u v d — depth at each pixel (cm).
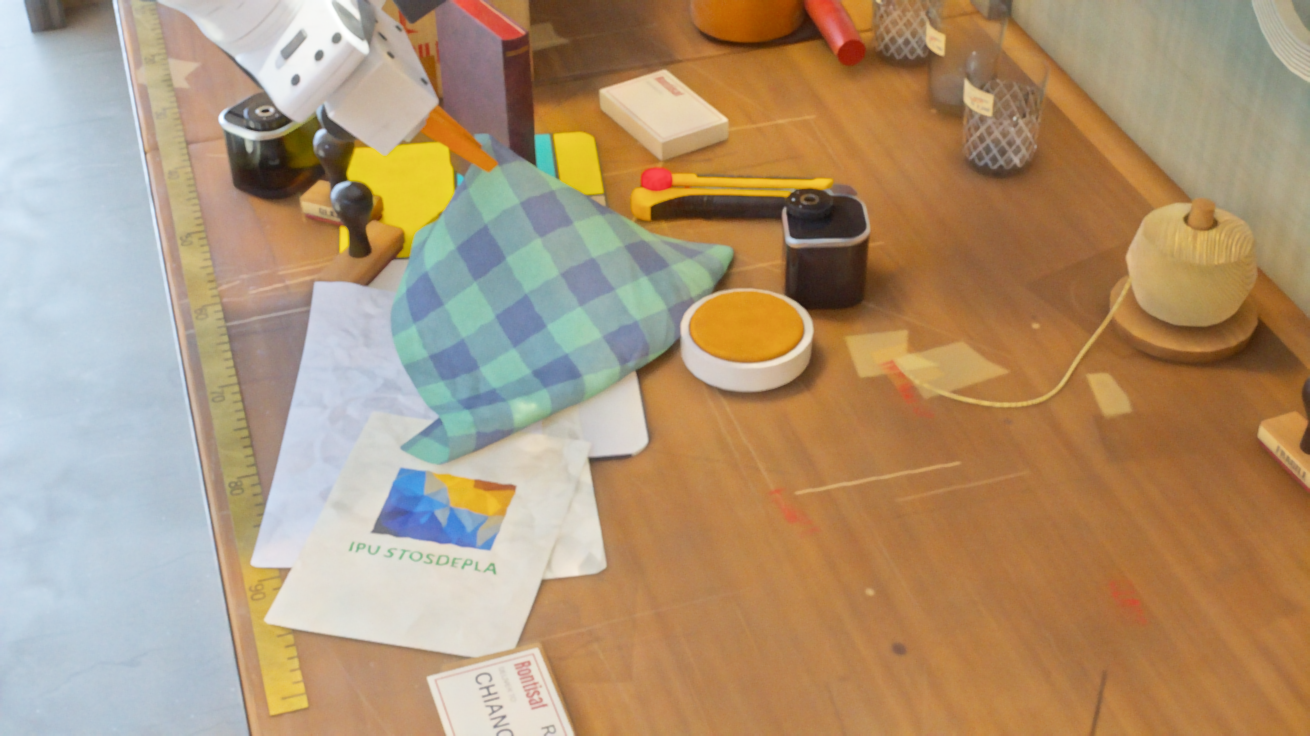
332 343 132.3
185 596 240.0
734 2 164.2
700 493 120.3
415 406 126.7
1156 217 130.5
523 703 103.4
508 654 106.5
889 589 113.2
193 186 149.8
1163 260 127.7
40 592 240.9
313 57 111.7
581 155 152.3
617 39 168.4
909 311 135.5
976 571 114.3
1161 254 127.7
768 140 154.4
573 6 173.5
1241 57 135.8
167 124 157.6
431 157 152.3
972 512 118.5
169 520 251.4
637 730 104.8
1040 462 122.2
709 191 145.0
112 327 285.8
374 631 110.6
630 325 129.7
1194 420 125.3
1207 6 138.8
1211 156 142.4
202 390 129.4
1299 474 119.5
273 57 113.5
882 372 129.8
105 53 354.5
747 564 115.1
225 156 153.5
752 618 111.5
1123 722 104.7
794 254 132.5
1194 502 119.0
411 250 137.1
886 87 161.0
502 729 101.9
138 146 327.6
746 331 128.7
